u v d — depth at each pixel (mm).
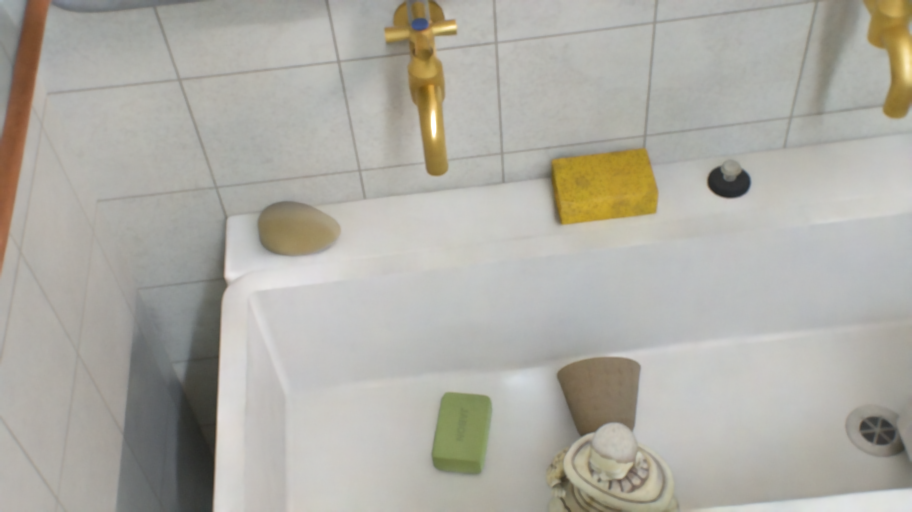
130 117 1154
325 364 1302
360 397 1322
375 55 1122
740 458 1241
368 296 1222
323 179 1244
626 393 1227
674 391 1297
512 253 1205
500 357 1322
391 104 1172
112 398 1208
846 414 1265
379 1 1074
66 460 1053
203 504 1557
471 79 1156
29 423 976
